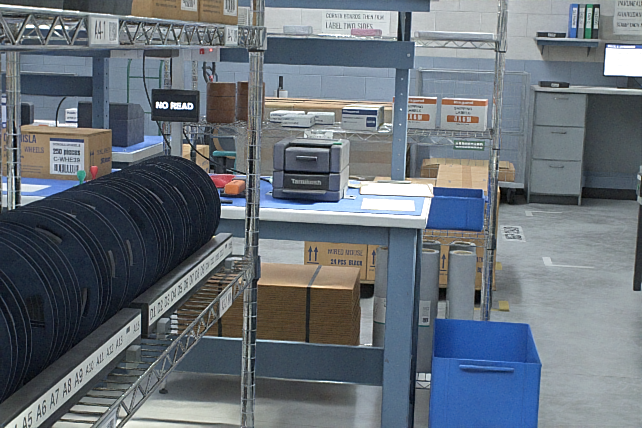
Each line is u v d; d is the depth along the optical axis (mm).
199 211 1796
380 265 4268
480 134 4282
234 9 1849
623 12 10122
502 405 3414
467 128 4332
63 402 1153
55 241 1285
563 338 5370
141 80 10744
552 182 9836
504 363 3395
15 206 2061
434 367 3420
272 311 4263
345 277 4429
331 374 3983
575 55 10232
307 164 3326
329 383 4542
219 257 1890
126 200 1532
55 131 3645
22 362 1078
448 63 10377
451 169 6806
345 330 4246
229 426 4004
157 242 1549
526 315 5802
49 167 3640
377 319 4303
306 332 4261
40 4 990
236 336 4301
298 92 10582
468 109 4321
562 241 8047
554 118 9754
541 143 9798
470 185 6067
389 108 8484
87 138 3601
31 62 10847
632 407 4373
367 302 5969
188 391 4380
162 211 1603
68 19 1343
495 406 3417
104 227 1387
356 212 3172
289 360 3994
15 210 1321
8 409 1034
